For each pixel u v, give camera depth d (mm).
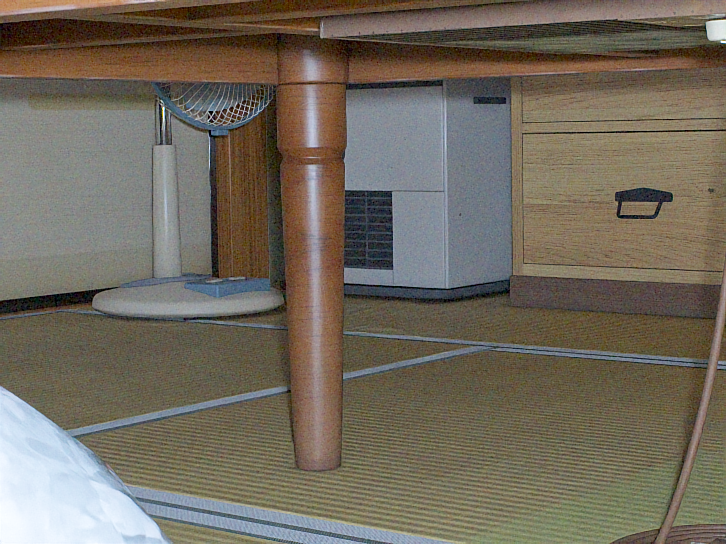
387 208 2823
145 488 1293
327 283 1325
